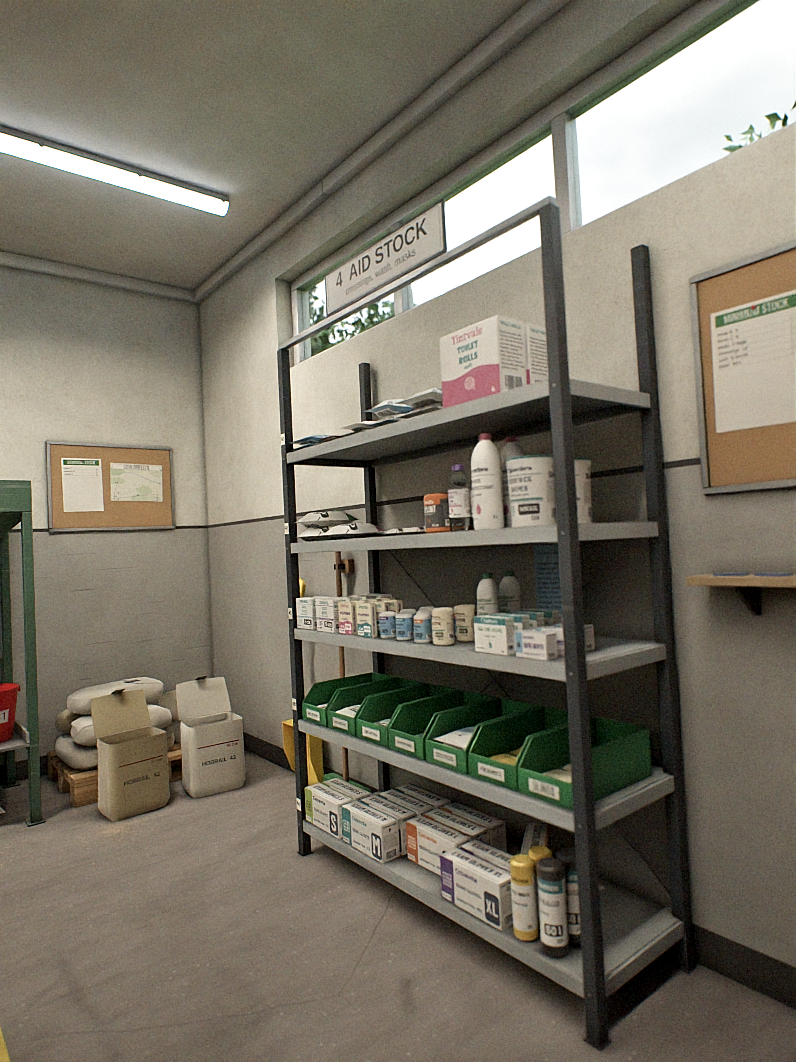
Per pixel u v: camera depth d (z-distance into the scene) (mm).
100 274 3815
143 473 3934
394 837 2117
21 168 2789
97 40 2123
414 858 2081
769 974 1586
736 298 1610
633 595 1853
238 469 3811
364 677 2640
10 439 3523
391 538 2003
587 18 1939
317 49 2207
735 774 1642
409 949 1846
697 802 1719
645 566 1822
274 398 3461
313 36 2151
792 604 1534
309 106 2489
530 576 2140
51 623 3593
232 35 2130
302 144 2719
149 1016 1627
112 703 3076
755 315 1576
